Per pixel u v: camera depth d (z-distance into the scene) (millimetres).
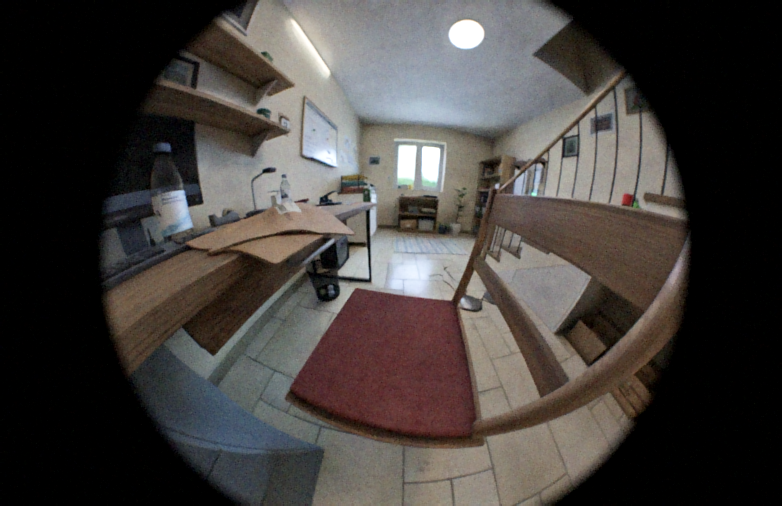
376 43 555
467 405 158
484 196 2860
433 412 156
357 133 2241
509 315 173
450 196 3052
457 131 2399
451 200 3089
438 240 2641
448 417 144
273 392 366
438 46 549
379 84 1205
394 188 3187
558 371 65
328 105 1105
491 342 695
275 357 532
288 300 975
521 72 524
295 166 936
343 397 176
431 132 2467
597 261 58
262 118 359
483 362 583
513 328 155
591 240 65
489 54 482
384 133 2529
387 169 2878
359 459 210
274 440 117
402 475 164
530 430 201
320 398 165
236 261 109
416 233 3061
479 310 971
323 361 236
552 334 623
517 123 1459
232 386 295
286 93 543
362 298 443
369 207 837
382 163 2824
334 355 254
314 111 917
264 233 162
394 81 1147
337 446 242
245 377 368
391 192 3093
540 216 141
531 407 65
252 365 440
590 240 66
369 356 263
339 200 1868
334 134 1420
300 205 294
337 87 1122
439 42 500
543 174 1321
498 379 474
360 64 824
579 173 768
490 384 461
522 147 1598
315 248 340
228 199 444
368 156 2746
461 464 175
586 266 69
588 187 698
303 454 121
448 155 2662
